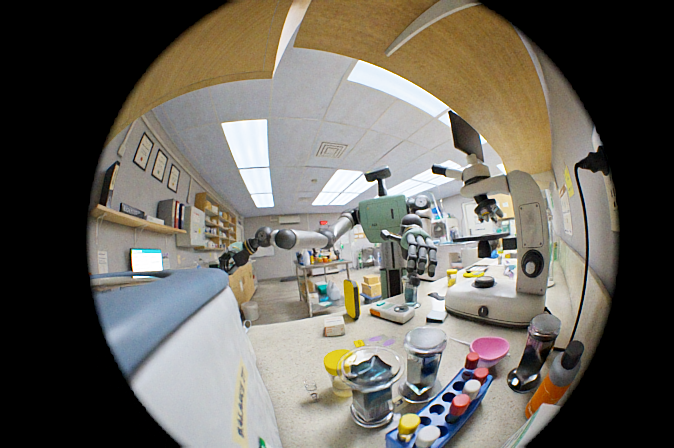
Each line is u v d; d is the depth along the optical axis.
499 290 0.281
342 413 0.133
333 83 1.021
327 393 0.173
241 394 0.061
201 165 1.643
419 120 1.582
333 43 0.102
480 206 0.327
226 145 1.482
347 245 7.308
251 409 0.063
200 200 1.821
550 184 0.484
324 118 1.510
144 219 0.540
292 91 1.028
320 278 5.834
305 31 0.075
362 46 0.110
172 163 0.985
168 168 0.932
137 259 0.471
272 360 0.247
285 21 0.055
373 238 1.001
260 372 0.203
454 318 0.343
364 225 1.008
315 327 0.406
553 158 0.233
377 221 0.971
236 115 1.081
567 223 0.229
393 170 3.177
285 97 1.082
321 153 2.291
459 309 0.339
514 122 0.189
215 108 0.848
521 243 0.230
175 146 0.952
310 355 0.276
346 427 0.108
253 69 0.124
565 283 0.199
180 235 1.293
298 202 4.849
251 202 4.019
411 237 0.358
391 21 0.063
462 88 0.160
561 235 0.366
